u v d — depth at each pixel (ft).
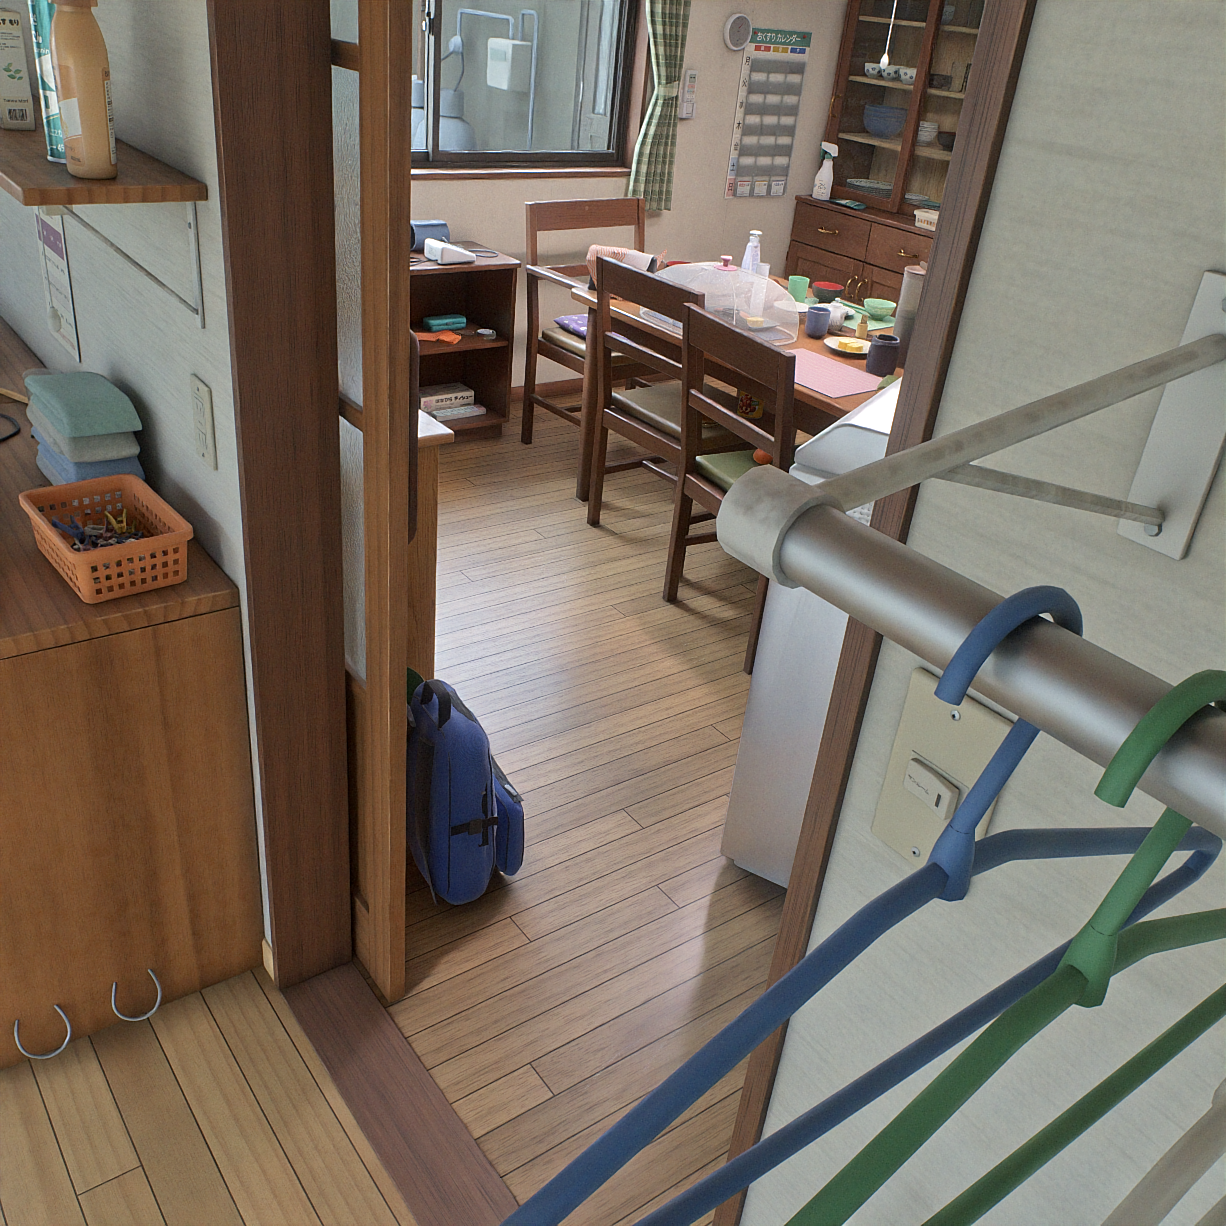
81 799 5.397
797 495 1.102
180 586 5.357
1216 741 0.810
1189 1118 1.872
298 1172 5.488
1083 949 0.951
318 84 4.365
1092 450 1.746
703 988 6.733
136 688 5.310
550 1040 6.304
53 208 5.026
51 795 5.295
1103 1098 1.202
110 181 4.417
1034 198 1.729
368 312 4.652
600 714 9.133
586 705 9.227
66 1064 5.888
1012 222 1.767
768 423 11.240
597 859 7.632
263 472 4.951
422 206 13.478
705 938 7.088
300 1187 5.422
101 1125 5.606
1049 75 1.666
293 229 4.557
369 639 5.427
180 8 4.356
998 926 2.110
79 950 5.775
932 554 2.039
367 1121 5.751
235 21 4.097
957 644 0.956
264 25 4.159
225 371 4.871
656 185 14.930
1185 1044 1.289
